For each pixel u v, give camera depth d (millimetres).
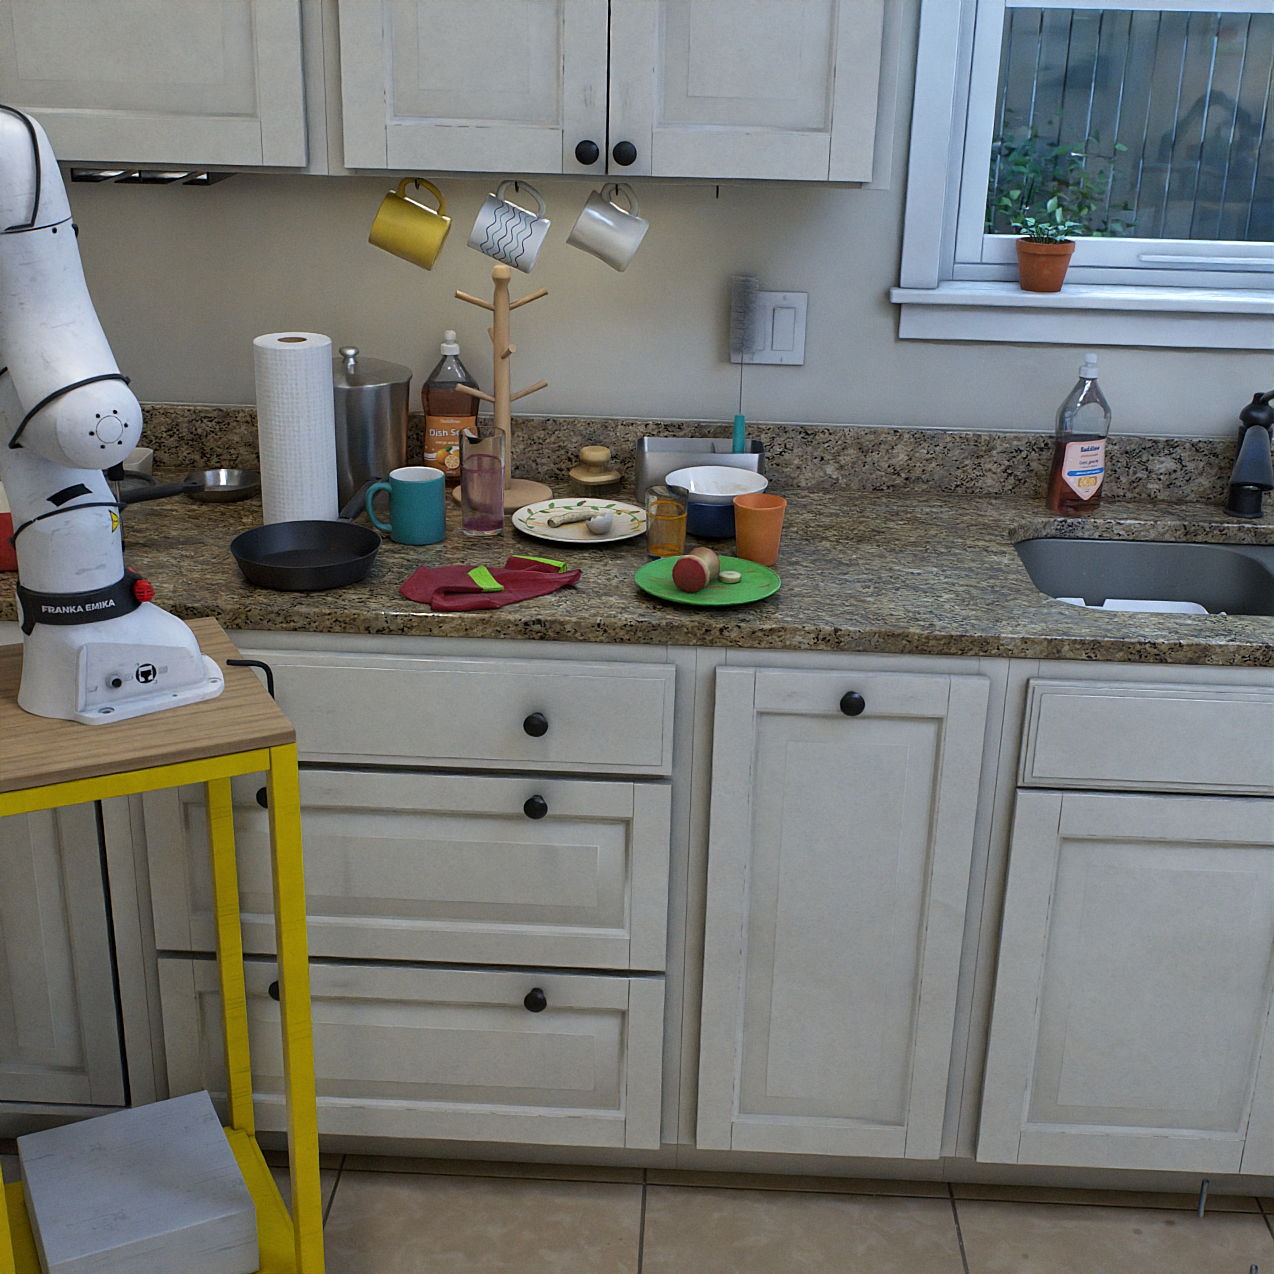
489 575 2293
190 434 2770
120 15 2247
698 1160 2577
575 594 2272
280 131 2290
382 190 2636
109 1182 2154
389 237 2386
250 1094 2405
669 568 2352
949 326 2658
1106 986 2329
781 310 2663
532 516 2553
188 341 2735
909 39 2523
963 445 2719
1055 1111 2409
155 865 2326
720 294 2670
